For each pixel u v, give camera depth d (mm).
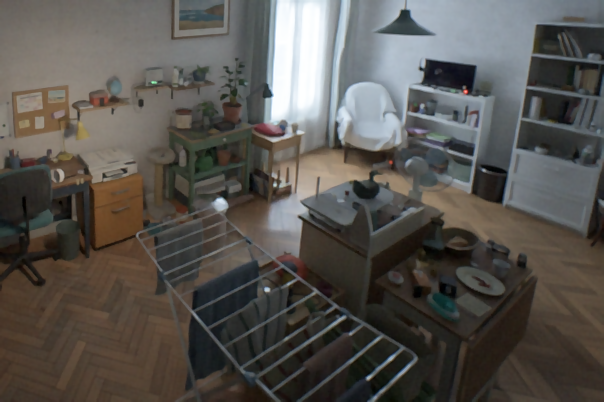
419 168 2448
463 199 3850
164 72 3808
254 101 4238
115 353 2262
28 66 3152
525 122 3618
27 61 3142
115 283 2831
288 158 4912
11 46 3064
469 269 1887
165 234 1913
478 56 4060
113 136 3629
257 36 4122
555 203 3336
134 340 2350
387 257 1973
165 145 3939
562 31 3365
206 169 3759
